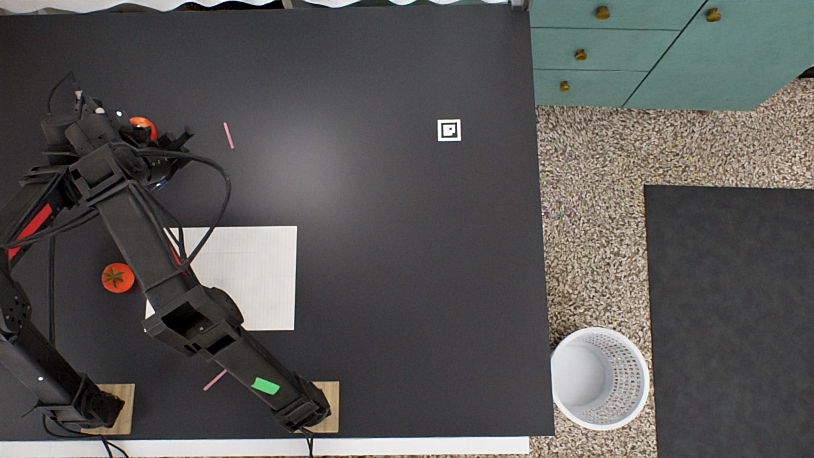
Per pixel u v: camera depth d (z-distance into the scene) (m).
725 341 1.963
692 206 2.063
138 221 0.739
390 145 1.188
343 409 1.082
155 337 0.710
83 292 1.138
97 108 0.897
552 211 2.075
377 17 1.250
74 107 1.013
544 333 1.103
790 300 1.987
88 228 1.165
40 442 1.084
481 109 1.201
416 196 1.165
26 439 1.083
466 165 1.176
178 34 1.251
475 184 1.167
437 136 1.190
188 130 0.913
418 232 1.149
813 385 1.927
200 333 0.761
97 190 0.747
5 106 1.225
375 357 1.100
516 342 1.101
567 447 1.908
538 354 1.095
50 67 1.242
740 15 1.431
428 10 1.251
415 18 1.247
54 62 1.244
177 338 0.734
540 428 1.067
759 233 2.038
